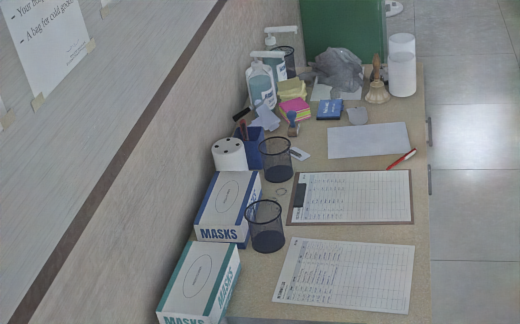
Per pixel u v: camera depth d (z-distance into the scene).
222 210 1.534
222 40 1.900
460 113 3.238
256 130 1.806
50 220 0.987
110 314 1.181
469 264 2.359
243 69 2.133
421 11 4.414
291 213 1.606
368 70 2.196
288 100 2.020
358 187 1.650
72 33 1.053
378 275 1.383
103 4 1.160
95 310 1.124
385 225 1.519
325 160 1.783
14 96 0.897
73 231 1.055
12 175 0.891
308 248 1.490
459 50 3.830
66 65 1.034
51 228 0.990
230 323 1.270
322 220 1.562
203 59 1.726
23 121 0.918
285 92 2.035
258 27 2.345
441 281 2.311
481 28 4.047
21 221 0.911
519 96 3.291
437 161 2.926
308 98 2.093
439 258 2.410
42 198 0.966
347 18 3.158
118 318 1.213
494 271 2.309
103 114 1.164
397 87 1.991
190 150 1.621
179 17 1.549
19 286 0.903
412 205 1.560
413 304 1.302
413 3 4.557
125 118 1.254
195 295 1.309
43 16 0.967
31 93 0.939
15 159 0.899
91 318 1.109
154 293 1.386
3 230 0.869
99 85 1.149
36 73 0.949
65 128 1.034
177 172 1.531
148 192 1.362
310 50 3.304
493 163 2.849
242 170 1.695
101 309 1.146
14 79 0.897
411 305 1.300
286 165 1.706
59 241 1.012
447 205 2.659
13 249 0.891
